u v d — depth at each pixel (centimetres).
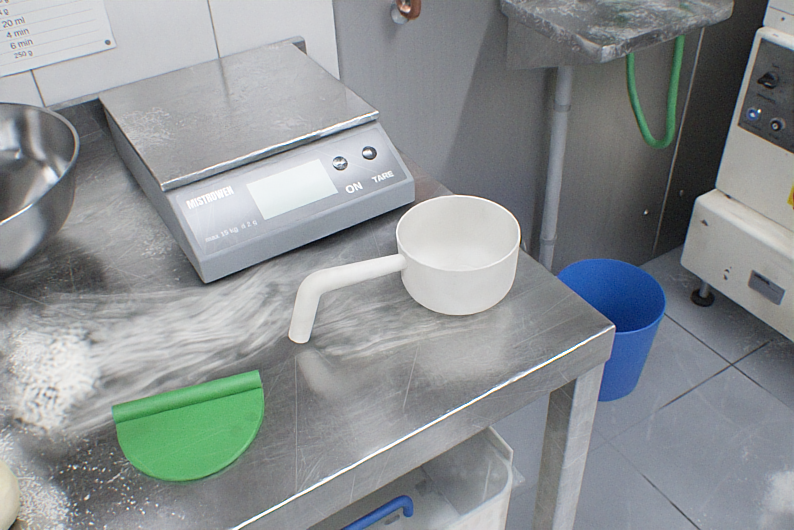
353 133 91.8
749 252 180.4
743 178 182.1
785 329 179.7
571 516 97.9
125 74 109.3
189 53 112.8
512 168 165.3
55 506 63.2
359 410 69.7
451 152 152.8
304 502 63.8
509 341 75.6
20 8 97.2
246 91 97.9
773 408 177.3
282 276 84.4
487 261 83.6
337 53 126.5
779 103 166.3
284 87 98.4
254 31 116.4
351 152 90.5
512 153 162.7
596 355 77.8
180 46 111.5
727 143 182.4
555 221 176.2
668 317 201.4
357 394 71.1
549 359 73.6
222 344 76.7
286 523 64.1
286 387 72.1
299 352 75.5
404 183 90.5
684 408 178.3
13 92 102.5
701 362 188.9
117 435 68.5
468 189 161.3
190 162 85.4
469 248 84.7
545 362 73.4
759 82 165.6
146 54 109.4
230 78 100.9
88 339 77.8
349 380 72.5
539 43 136.8
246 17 114.5
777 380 183.6
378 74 133.1
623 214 198.4
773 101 167.3
